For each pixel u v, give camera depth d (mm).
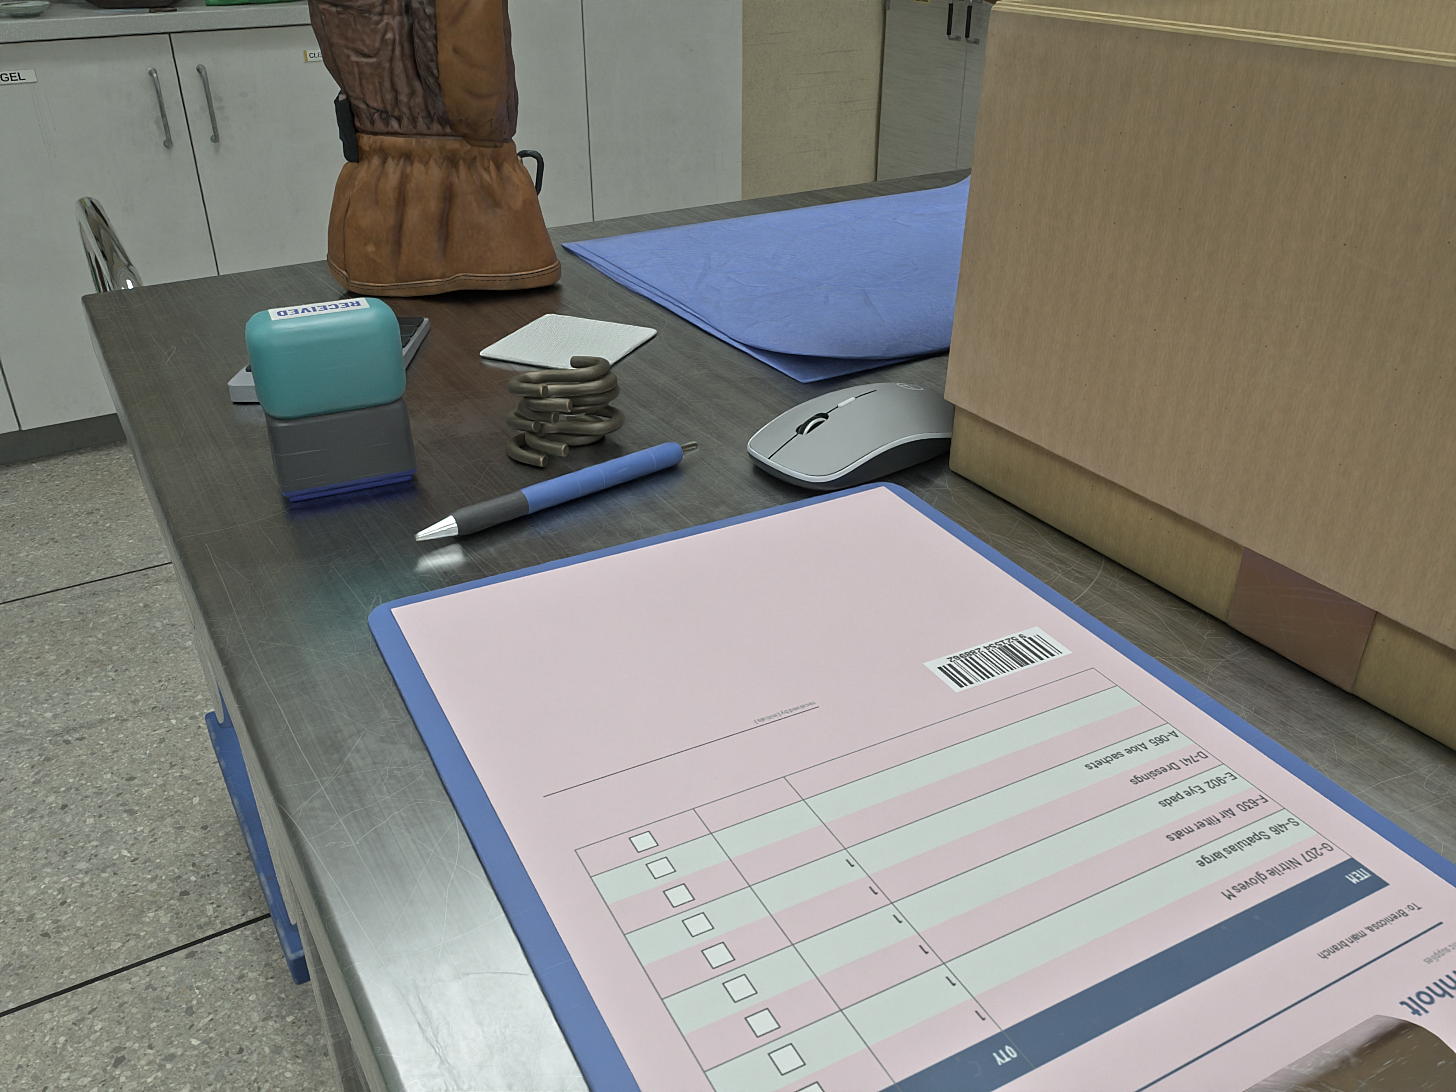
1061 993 280
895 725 368
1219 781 345
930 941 294
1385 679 374
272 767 357
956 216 917
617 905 304
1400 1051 253
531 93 2869
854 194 996
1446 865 316
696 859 318
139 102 2426
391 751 363
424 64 671
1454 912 301
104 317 721
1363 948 291
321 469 503
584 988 282
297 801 343
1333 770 355
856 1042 268
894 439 521
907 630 414
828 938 295
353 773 354
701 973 285
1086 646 406
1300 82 344
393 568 459
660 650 404
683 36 3004
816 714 373
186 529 487
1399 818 337
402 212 732
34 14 2302
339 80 704
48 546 2318
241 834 1620
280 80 2542
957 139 3735
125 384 626
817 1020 274
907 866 316
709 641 409
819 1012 275
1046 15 417
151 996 1385
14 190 2380
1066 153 423
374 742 367
